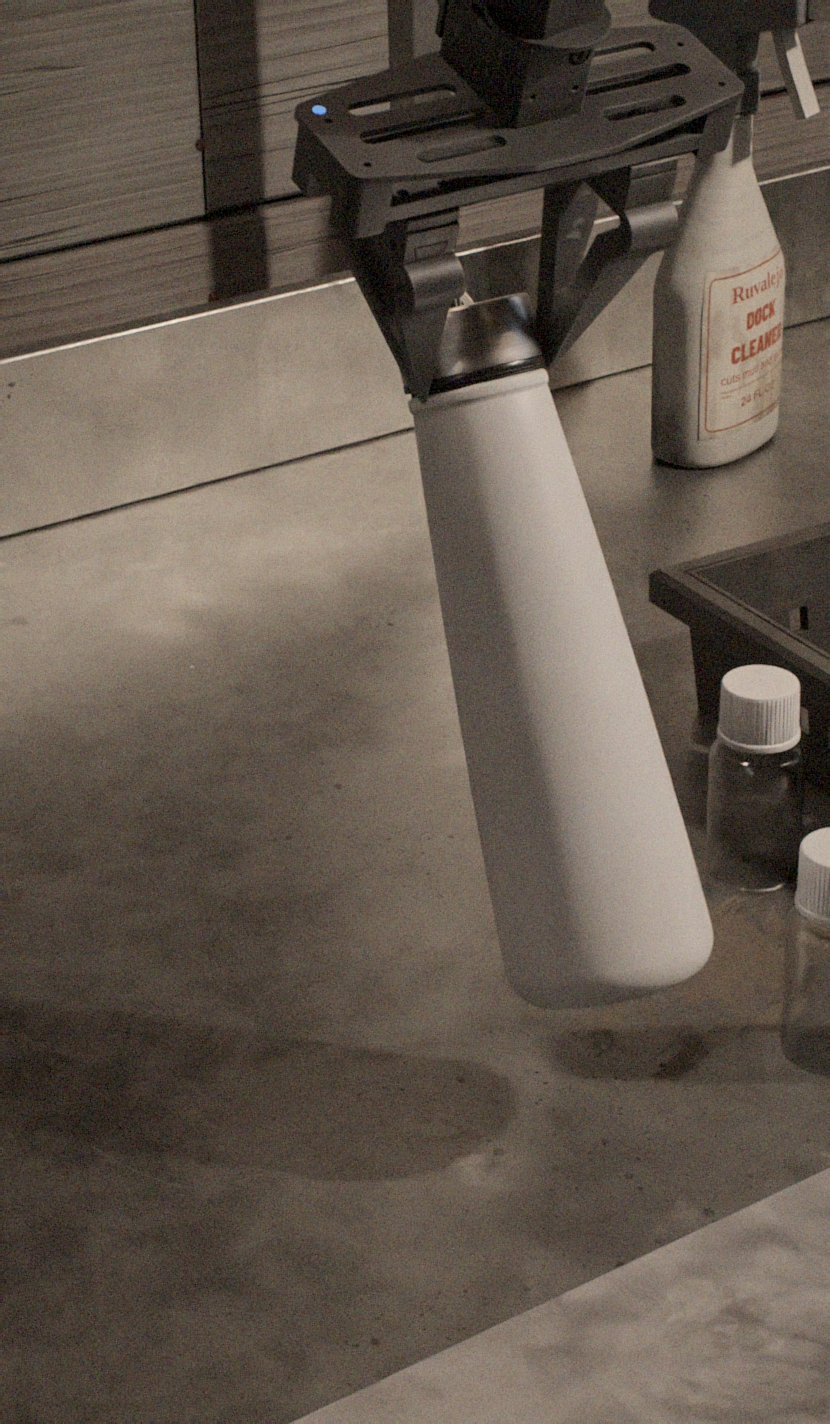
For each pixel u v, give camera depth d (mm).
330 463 1635
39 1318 988
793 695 1187
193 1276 1006
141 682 1403
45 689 1398
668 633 1439
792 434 1661
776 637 1277
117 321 1663
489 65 937
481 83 944
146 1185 1052
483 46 937
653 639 1434
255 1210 1038
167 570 1514
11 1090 1106
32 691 1396
